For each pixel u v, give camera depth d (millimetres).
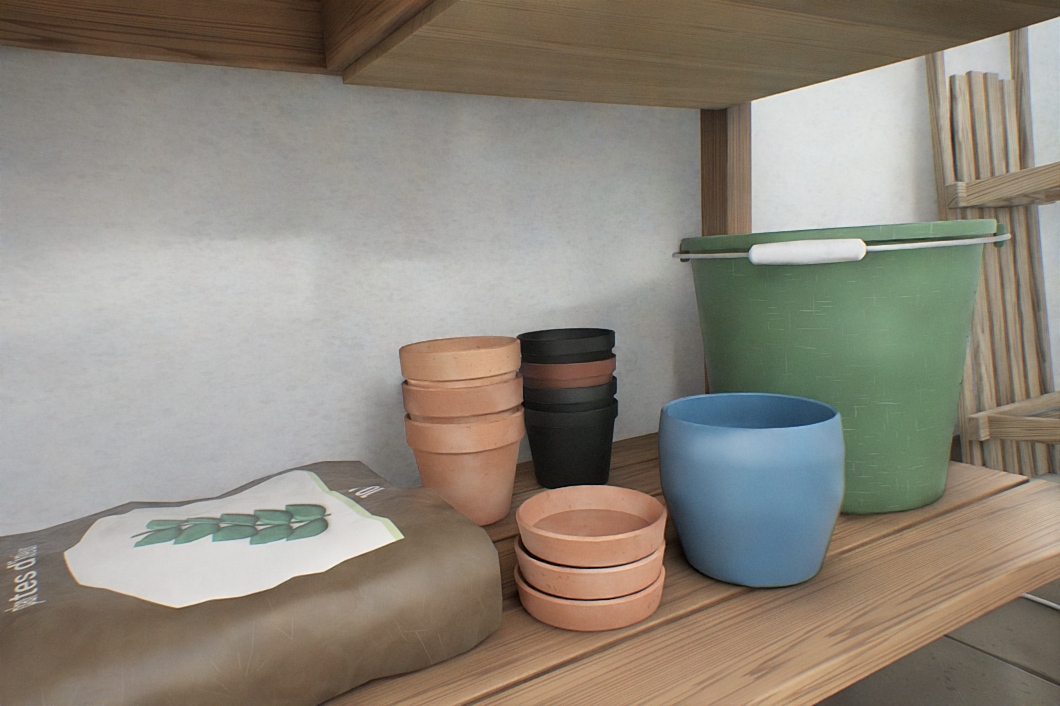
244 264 768
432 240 875
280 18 706
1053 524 647
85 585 447
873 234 615
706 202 1045
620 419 1050
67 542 528
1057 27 1561
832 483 533
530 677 460
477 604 485
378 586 456
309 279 803
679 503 562
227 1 681
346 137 812
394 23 598
